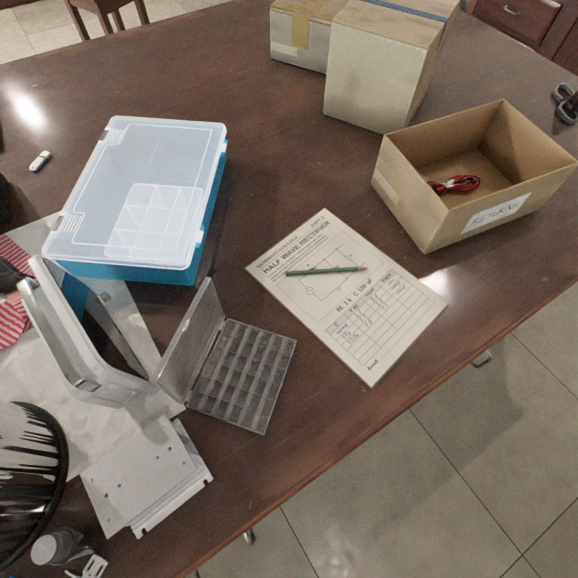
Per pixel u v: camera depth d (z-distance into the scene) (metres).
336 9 0.873
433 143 0.723
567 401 1.417
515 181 0.743
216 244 0.668
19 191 0.726
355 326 0.587
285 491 0.472
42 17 2.828
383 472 1.283
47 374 0.543
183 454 0.420
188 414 0.518
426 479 1.274
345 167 0.775
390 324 0.590
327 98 0.823
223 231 0.683
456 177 0.731
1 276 0.604
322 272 0.633
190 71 0.943
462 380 1.452
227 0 3.015
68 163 0.767
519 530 1.203
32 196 0.719
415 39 0.661
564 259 0.664
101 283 0.623
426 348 0.574
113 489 0.401
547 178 0.614
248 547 1.169
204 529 0.450
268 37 1.033
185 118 0.848
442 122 0.682
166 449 0.422
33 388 0.533
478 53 1.009
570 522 1.217
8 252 0.649
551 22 2.015
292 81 0.928
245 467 0.485
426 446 1.328
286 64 0.967
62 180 0.742
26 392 0.530
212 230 0.684
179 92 0.897
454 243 0.678
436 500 1.243
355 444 0.504
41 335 0.451
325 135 0.825
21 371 0.545
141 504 0.395
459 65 0.977
